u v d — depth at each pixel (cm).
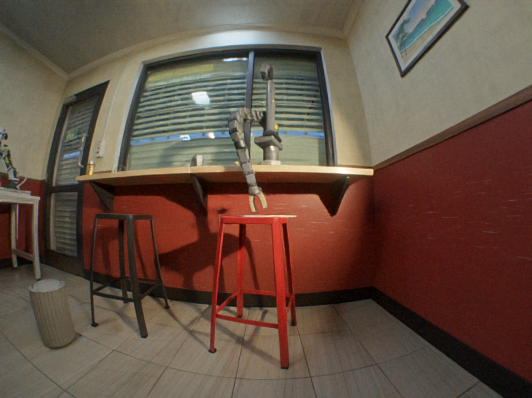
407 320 74.4
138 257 116.6
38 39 57.5
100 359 42.3
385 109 100.4
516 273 25.0
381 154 111.7
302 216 121.2
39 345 30.1
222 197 121.1
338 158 124.6
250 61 135.8
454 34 35.8
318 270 118.7
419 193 77.3
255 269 118.1
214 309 68.5
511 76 20.8
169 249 117.8
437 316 55.7
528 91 16.8
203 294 115.2
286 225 92.4
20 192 67.7
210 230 119.4
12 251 74.5
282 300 63.7
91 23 79.2
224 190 121.5
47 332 33.6
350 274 118.8
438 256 62.3
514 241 27.5
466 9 24.7
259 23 128.0
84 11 63.9
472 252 44.4
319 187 122.8
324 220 121.2
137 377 41.4
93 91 127.2
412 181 82.5
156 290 114.4
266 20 125.0
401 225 92.1
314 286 117.8
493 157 35.3
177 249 117.9
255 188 84.0
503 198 32.4
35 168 110.0
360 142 126.0
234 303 115.2
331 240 120.3
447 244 57.8
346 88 129.6
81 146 115.8
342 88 129.4
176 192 120.8
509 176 29.7
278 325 61.7
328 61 131.5
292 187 122.5
